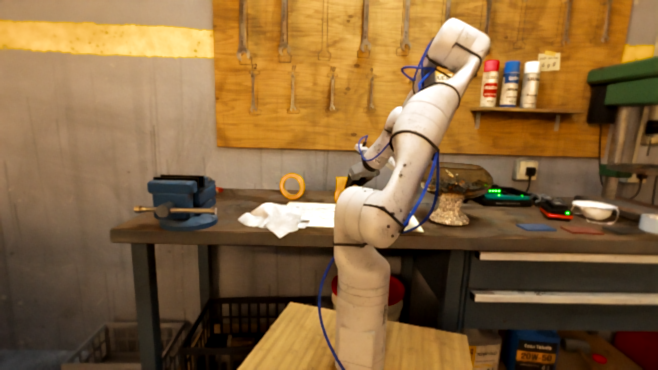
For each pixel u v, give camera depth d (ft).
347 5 4.752
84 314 5.620
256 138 5.070
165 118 5.055
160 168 5.194
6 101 4.959
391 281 4.728
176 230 3.150
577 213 4.304
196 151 5.157
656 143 5.160
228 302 5.050
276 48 4.837
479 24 4.838
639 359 5.329
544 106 5.077
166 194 2.953
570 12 4.836
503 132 5.136
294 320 2.439
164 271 5.510
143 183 5.231
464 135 5.132
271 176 5.256
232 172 5.230
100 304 5.593
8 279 5.475
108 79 4.933
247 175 5.244
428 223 3.668
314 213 3.922
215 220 3.403
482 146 5.169
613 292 3.521
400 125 1.944
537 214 4.210
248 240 3.206
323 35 4.819
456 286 3.497
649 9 4.920
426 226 3.555
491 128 5.121
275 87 4.938
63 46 4.836
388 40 4.851
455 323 3.577
